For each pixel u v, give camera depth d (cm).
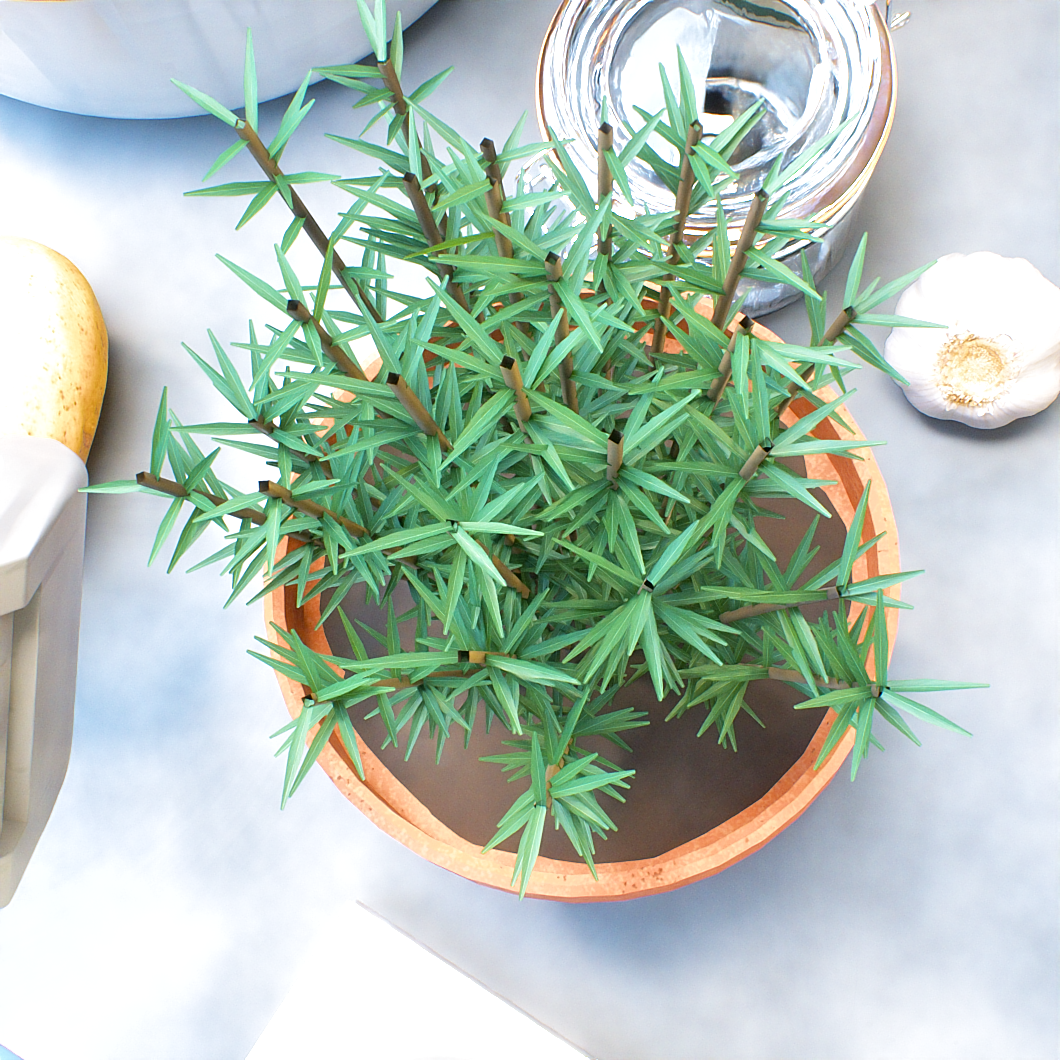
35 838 58.3
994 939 70.8
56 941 72.7
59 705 59.1
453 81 77.9
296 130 77.9
